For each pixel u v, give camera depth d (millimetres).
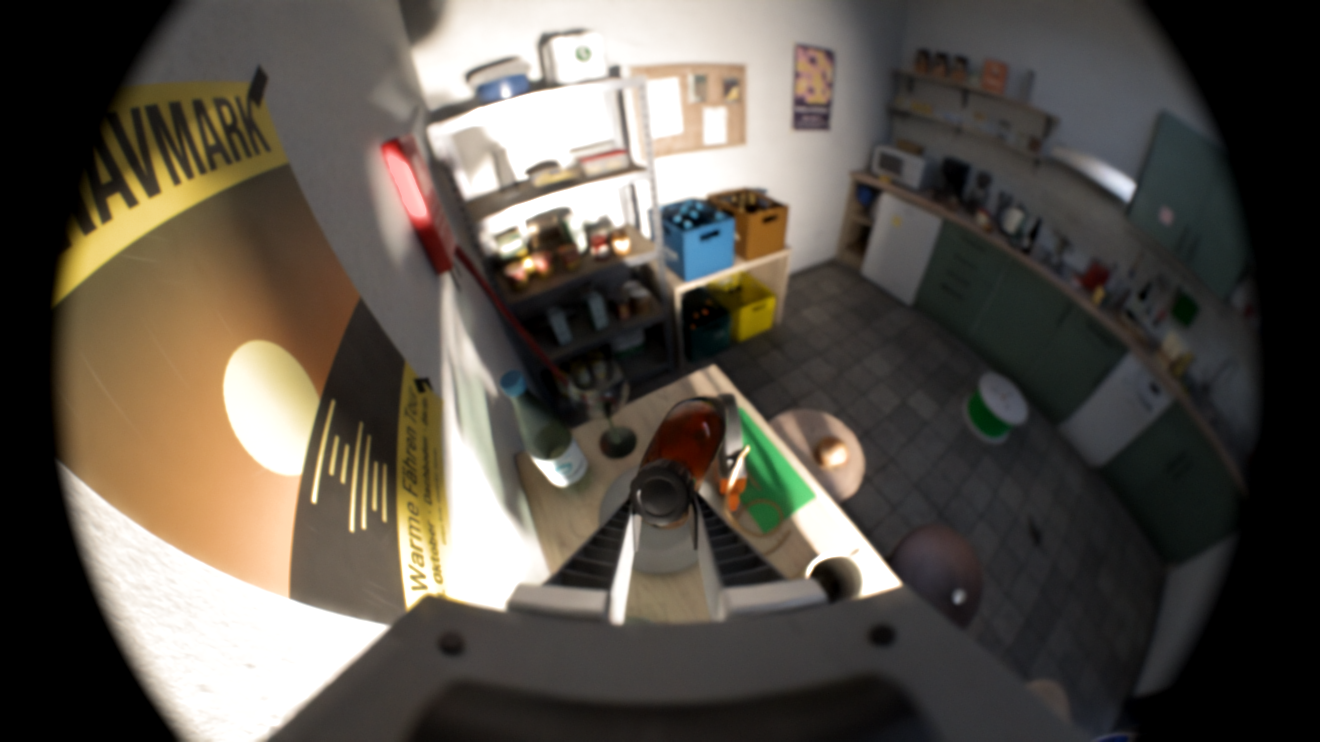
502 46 917
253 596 56
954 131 1597
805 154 1967
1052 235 1293
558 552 518
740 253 1827
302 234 173
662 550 506
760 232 1709
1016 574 924
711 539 124
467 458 413
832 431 934
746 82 1447
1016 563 961
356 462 181
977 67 1180
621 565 111
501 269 1557
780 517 522
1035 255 1287
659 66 1235
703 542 131
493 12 797
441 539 248
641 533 530
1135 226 606
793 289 2638
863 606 61
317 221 198
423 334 424
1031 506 1123
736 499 516
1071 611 640
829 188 2276
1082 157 728
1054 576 816
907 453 1541
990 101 1255
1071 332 1119
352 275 256
